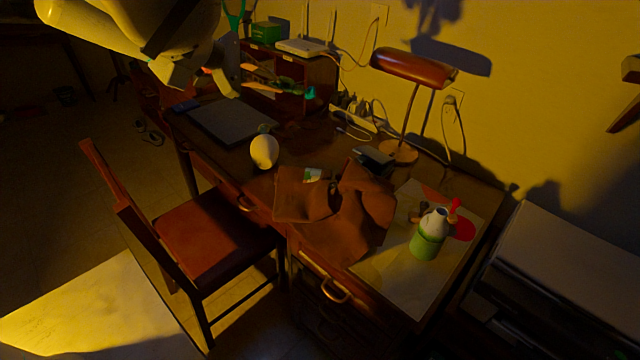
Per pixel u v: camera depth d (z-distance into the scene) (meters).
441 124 0.865
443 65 0.701
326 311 0.879
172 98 1.663
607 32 0.580
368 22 0.983
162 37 0.241
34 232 1.496
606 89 0.619
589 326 0.545
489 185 0.914
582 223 0.778
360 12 0.984
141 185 1.870
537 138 0.773
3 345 0.329
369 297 0.618
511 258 0.637
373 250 0.686
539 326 0.562
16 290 1.243
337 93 1.162
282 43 1.096
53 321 0.482
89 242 1.479
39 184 1.794
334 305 0.818
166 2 0.226
